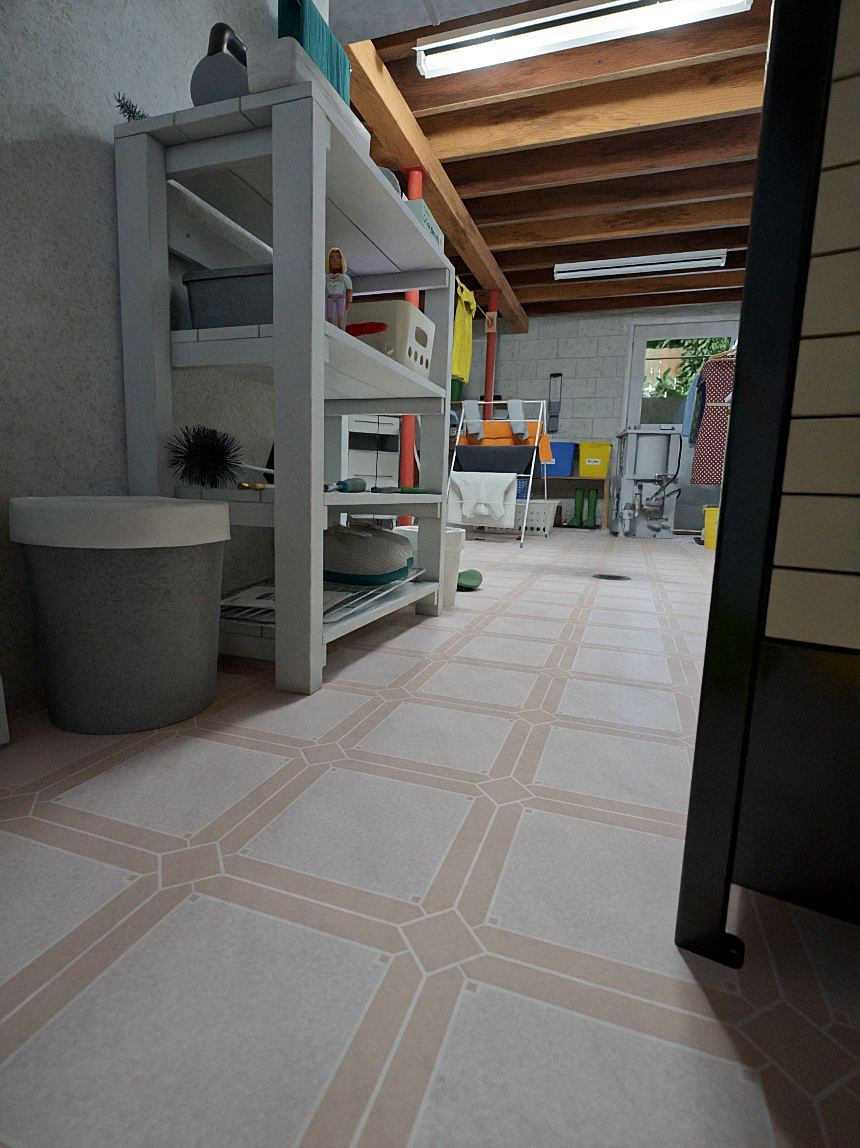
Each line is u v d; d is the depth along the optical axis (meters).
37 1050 0.320
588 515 5.781
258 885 0.457
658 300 5.378
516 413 3.723
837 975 0.389
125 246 0.883
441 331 1.363
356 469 4.316
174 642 0.733
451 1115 0.293
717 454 4.405
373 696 0.882
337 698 0.869
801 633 0.351
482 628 1.348
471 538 3.965
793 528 0.348
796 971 0.391
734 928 0.429
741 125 2.989
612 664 1.094
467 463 3.699
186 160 0.872
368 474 4.362
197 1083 0.305
